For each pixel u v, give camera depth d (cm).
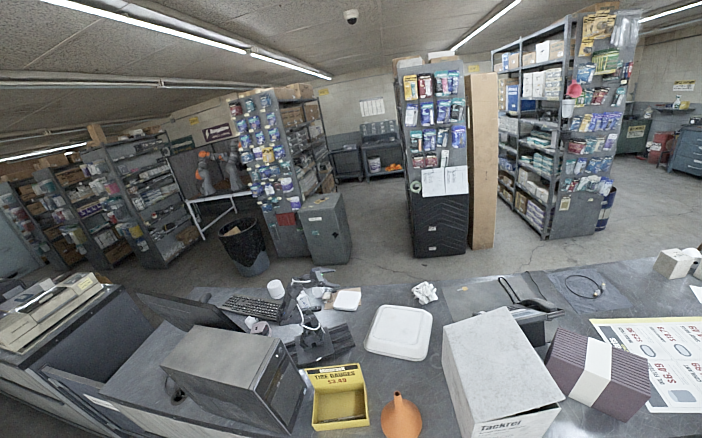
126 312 161.2
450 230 265.9
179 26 126.3
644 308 76.1
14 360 100.5
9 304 155.6
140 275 366.8
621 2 202.1
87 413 122.7
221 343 66.7
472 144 243.9
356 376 71.5
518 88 291.6
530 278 105.3
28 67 118.9
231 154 384.8
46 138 337.5
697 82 337.5
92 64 147.5
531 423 46.3
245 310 118.1
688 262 79.1
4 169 419.7
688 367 54.8
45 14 83.8
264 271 326.7
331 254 305.6
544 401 42.9
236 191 395.9
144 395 80.3
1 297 161.0
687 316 68.2
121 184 310.8
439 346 85.4
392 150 612.7
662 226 245.1
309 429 65.9
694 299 72.7
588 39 177.4
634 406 46.5
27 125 233.1
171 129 512.9
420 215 262.9
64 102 203.1
